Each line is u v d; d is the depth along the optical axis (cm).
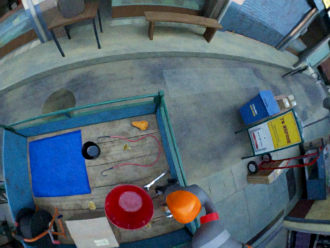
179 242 54.9
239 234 122.4
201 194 43.4
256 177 137.6
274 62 280.2
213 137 167.3
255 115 140.0
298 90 301.2
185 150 153.7
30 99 128.9
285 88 270.0
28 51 139.2
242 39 272.3
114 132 86.6
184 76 193.7
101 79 164.4
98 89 158.3
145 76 179.6
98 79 163.4
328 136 128.3
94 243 46.4
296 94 284.1
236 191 146.6
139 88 170.8
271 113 118.2
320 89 476.4
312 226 69.2
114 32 185.3
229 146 167.6
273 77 268.1
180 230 69.0
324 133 288.8
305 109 275.5
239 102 200.6
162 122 80.1
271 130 126.7
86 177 70.9
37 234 28.0
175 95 177.9
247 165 163.0
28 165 60.4
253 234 123.5
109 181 74.4
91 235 48.3
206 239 28.3
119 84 167.0
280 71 299.2
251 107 144.4
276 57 302.7
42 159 66.0
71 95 147.1
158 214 72.7
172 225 71.1
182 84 187.3
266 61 264.0
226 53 222.8
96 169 75.2
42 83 141.8
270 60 275.5
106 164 77.9
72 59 151.2
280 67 302.8
